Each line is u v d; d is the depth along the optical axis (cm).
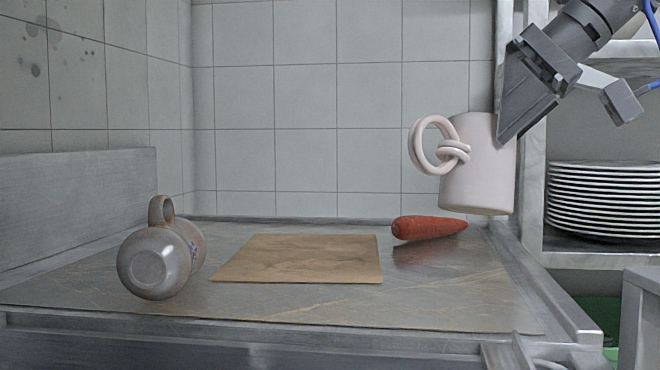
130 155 97.4
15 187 68.7
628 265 84.1
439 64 120.1
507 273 65.8
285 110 126.7
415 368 44.5
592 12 52.7
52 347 49.9
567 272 120.2
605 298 115.3
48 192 75.2
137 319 50.2
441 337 45.6
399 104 122.4
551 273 120.8
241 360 46.9
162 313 51.3
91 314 51.5
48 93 78.1
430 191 123.2
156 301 55.0
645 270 62.0
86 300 55.2
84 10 86.3
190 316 50.6
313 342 47.4
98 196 87.5
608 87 53.0
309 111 125.8
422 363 44.3
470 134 56.0
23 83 72.8
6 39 69.5
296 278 63.0
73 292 58.0
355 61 123.0
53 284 61.0
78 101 85.3
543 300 54.8
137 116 103.9
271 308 52.8
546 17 82.2
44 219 74.4
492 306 52.9
